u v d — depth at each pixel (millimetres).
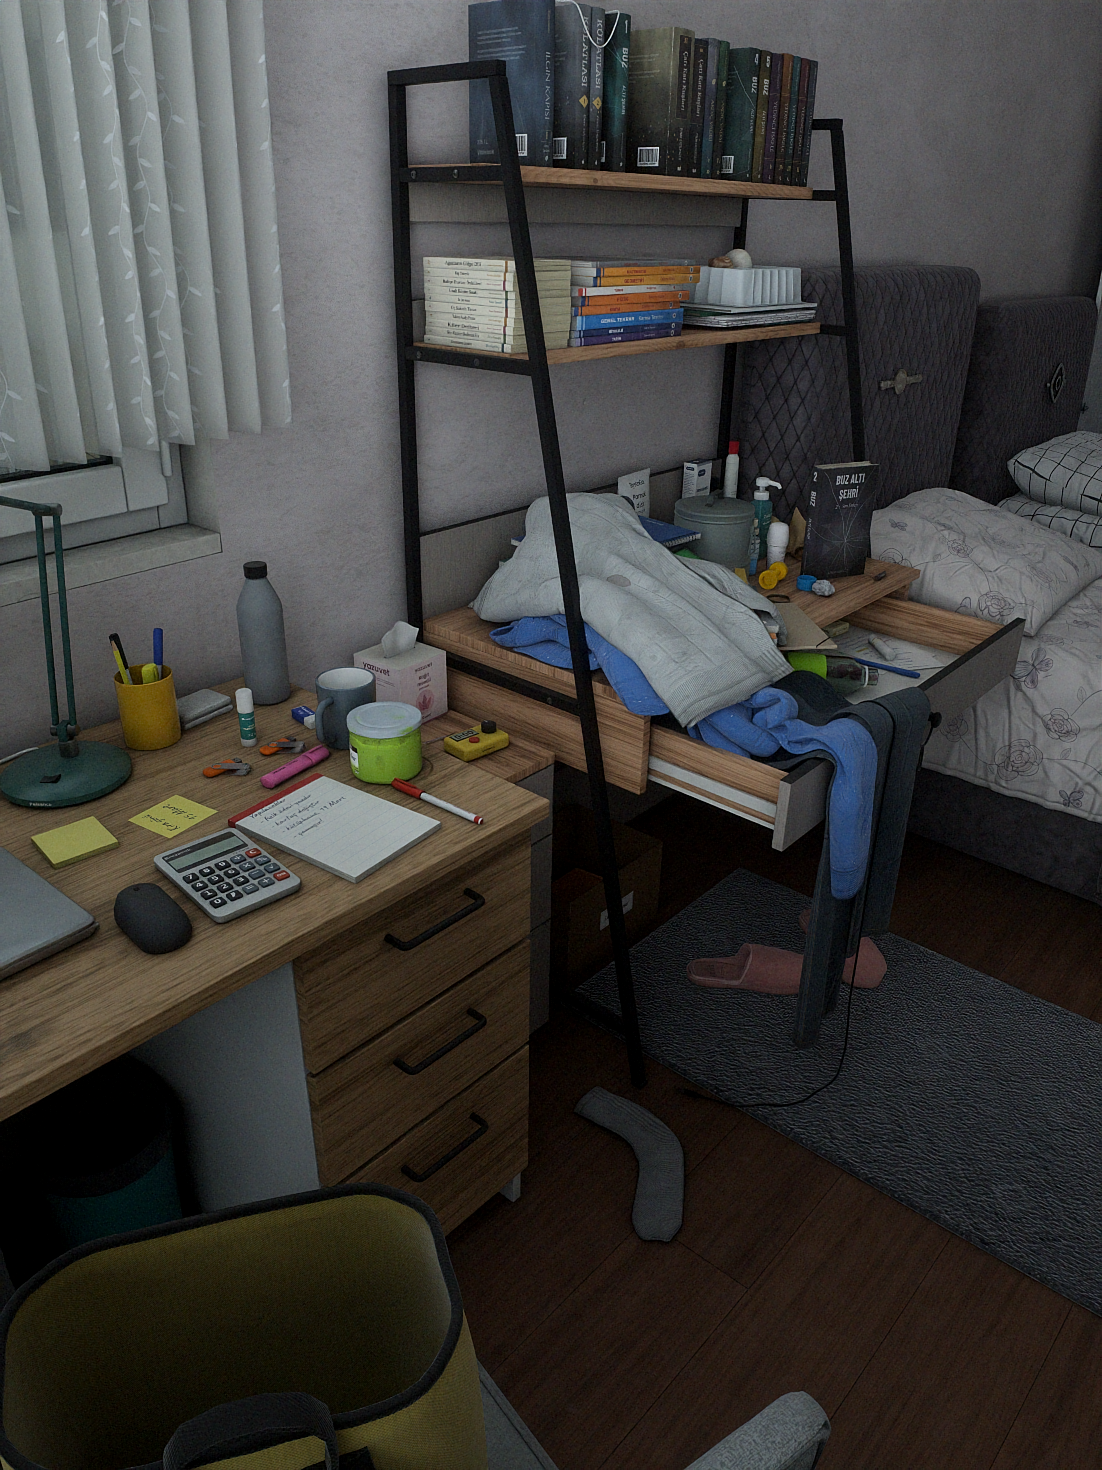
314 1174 1305
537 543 1814
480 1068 1469
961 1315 1523
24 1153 1421
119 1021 971
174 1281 708
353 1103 1281
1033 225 3610
